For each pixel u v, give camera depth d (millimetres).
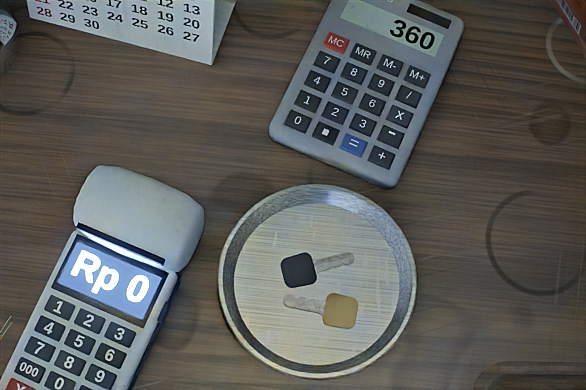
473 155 635
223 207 618
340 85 630
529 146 638
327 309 591
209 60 647
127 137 632
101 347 550
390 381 583
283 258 603
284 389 579
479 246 614
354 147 618
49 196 617
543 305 601
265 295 595
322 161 627
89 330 555
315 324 589
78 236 575
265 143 633
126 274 568
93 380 544
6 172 621
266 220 611
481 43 664
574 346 593
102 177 565
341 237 609
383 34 643
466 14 672
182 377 580
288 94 631
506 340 593
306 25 664
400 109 625
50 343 553
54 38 656
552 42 667
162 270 570
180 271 602
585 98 652
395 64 635
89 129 633
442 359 588
